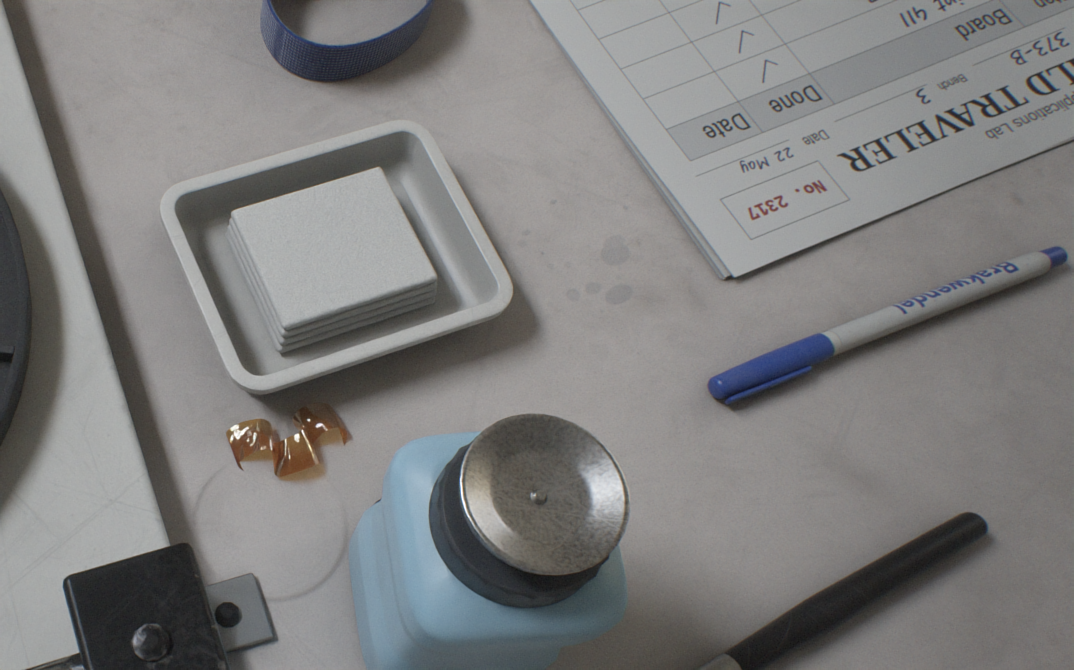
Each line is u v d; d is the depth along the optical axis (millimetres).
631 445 399
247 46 457
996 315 431
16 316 371
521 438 280
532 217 435
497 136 449
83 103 440
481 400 402
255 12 464
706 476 396
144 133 437
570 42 468
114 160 431
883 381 417
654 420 404
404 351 407
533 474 279
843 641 377
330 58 440
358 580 356
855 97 467
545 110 455
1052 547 396
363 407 397
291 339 393
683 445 401
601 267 428
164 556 238
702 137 452
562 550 269
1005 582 389
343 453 390
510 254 427
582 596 289
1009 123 466
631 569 381
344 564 374
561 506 276
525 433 280
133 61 450
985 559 392
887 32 481
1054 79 476
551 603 286
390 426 395
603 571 292
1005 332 429
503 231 431
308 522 379
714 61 469
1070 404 418
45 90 441
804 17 482
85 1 460
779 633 365
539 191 440
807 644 369
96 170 428
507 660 327
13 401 357
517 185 440
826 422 408
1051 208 452
